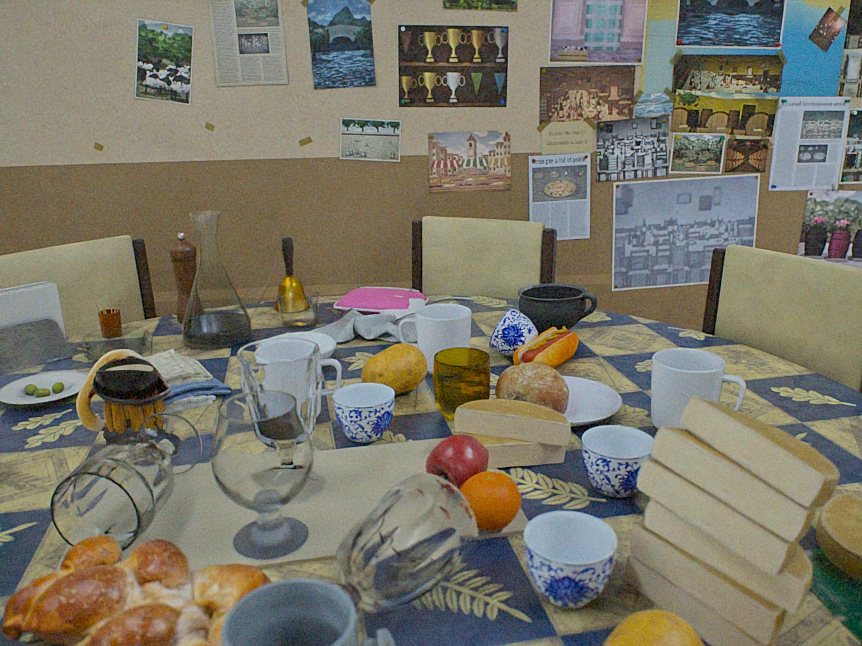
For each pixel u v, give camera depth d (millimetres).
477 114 1817
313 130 1789
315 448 925
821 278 1170
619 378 1137
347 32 1730
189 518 765
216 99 1746
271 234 1855
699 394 900
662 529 621
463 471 760
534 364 980
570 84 1816
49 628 541
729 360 1205
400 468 863
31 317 1214
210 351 1290
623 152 1880
